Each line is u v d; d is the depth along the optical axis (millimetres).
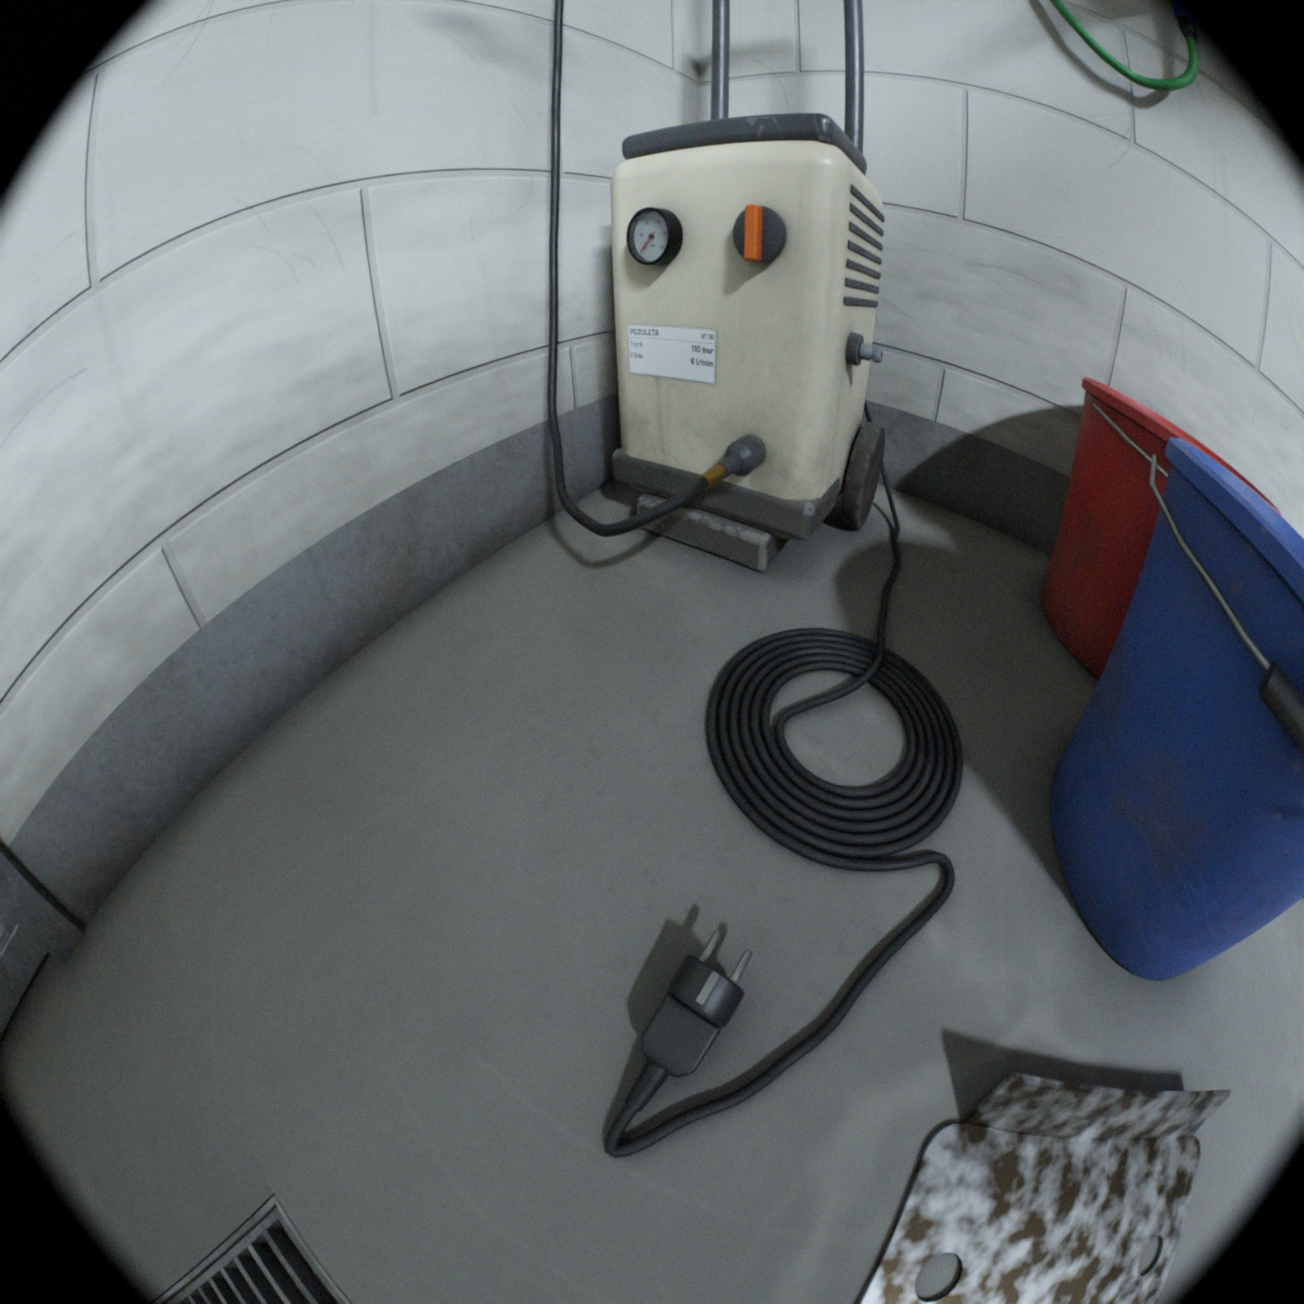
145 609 214
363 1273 81
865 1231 116
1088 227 281
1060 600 408
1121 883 176
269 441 276
